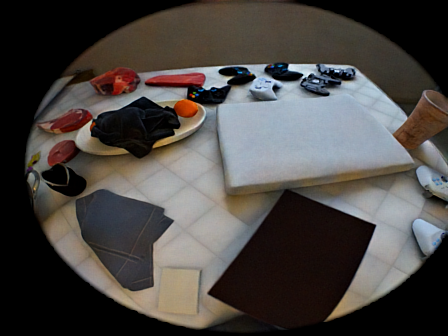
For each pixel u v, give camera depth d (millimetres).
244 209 396
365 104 636
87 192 425
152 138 465
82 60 1029
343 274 243
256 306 220
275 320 206
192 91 637
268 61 1215
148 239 344
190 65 1205
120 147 472
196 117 567
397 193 410
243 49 1121
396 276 294
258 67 829
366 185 426
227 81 702
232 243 352
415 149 497
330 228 288
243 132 504
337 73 746
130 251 332
